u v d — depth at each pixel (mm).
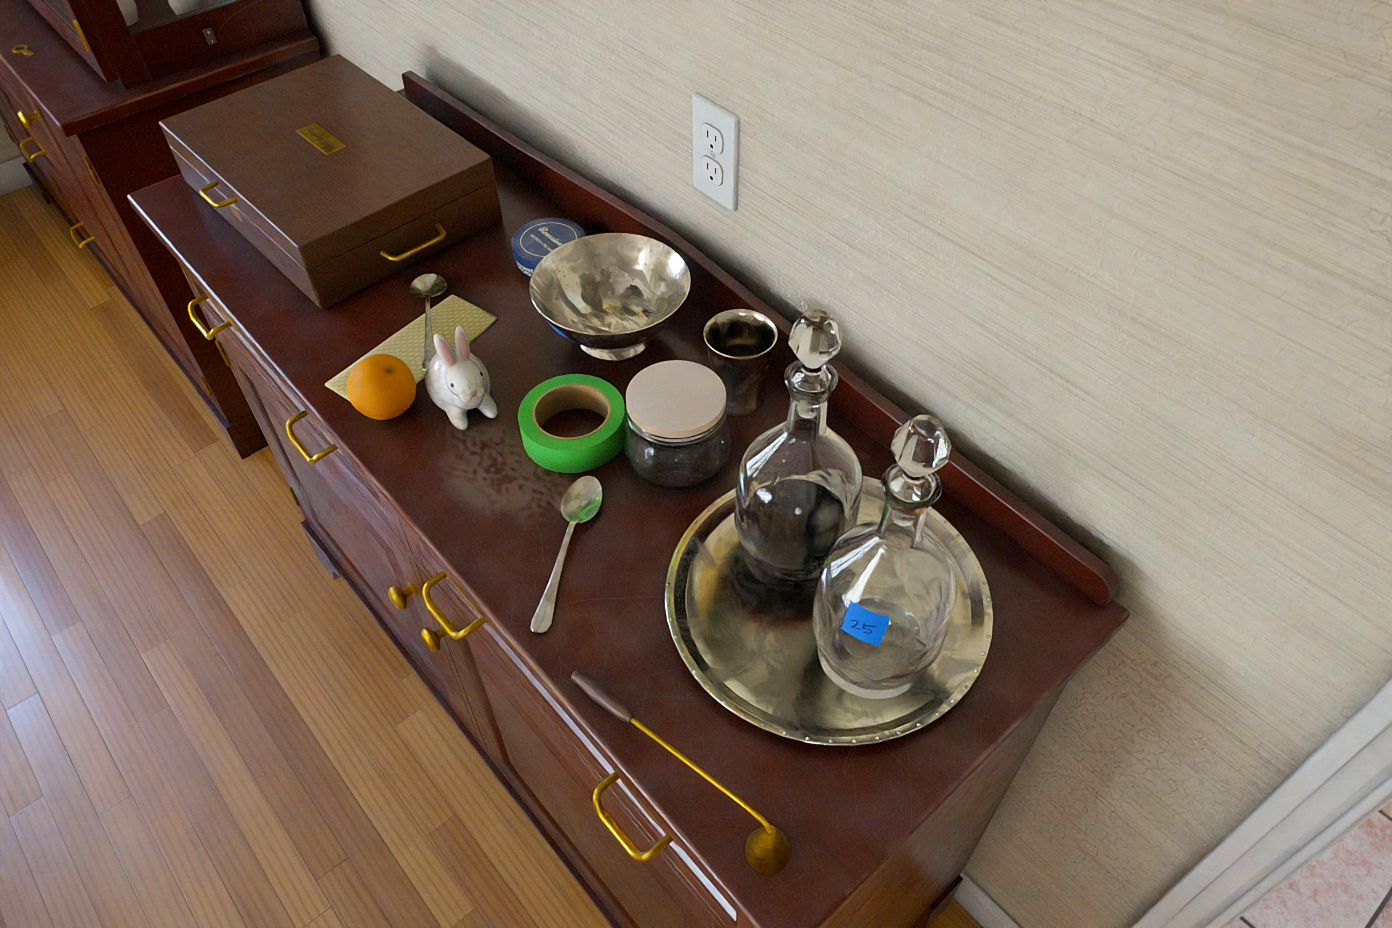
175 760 1732
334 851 1625
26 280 2618
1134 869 1161
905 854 967
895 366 1028
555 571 934
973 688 860
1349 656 781
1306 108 603
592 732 838
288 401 1320
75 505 2112
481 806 1673
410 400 1063
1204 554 841
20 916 1563
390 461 1040
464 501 1003
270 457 2198
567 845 1433
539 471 1028
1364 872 1588
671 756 822
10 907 1572
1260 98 620
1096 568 899
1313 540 752
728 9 948
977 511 982
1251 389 728
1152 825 1091
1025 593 924
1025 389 903
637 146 1190
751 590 927
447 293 1221
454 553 960
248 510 2099
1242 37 610
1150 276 745
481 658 1212
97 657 1868
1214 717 931
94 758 1736
